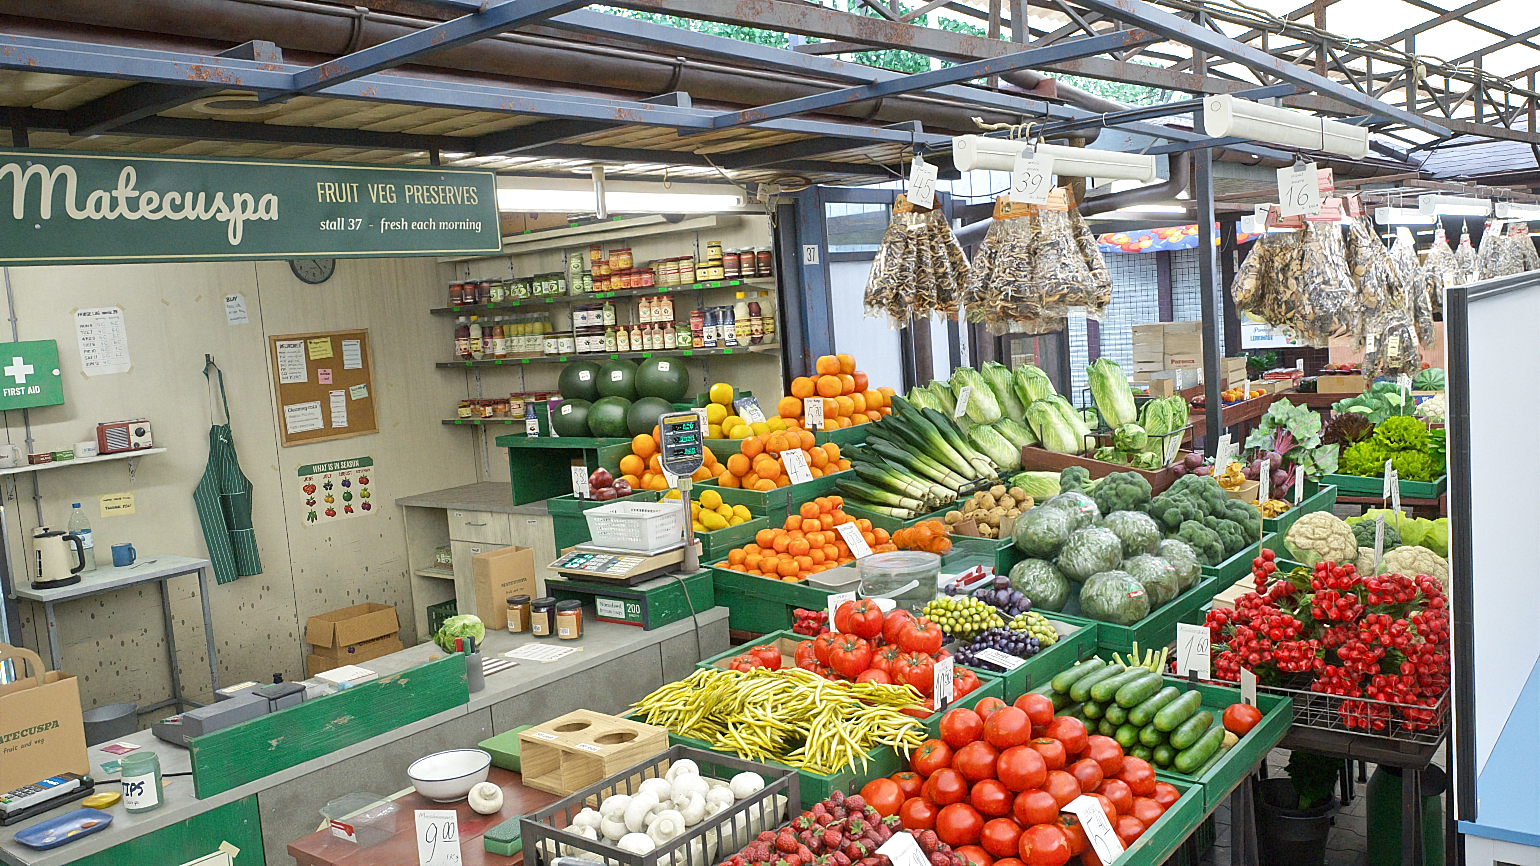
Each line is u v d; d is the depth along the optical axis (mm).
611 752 2352
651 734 2437
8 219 2444
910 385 6130
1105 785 2292
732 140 3792
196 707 5666
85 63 1766
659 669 3556
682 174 4650
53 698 2674
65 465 5276
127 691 5648
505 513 6167
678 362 5672
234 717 2819
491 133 3303
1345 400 6105
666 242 6048
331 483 6441
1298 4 5647
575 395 5973
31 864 2272
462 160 3809
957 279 3683
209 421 5939
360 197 3051
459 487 6988
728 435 4825
